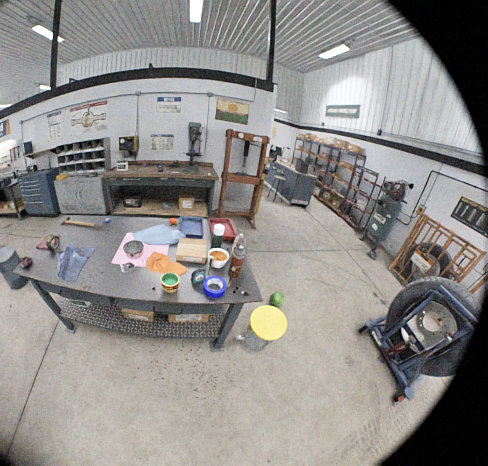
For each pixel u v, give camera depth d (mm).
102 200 2861
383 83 1760
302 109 5795
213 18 2616
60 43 2688
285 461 399
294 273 2149
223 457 492
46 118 2283
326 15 1354
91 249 1032
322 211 4292
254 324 1155
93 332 1281
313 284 1955
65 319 1153
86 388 816
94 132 2640
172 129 2746
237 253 850
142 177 2524
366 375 769
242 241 940
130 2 1797
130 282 854
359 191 3240
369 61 1827
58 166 2636
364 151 3125
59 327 1212
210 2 1945
